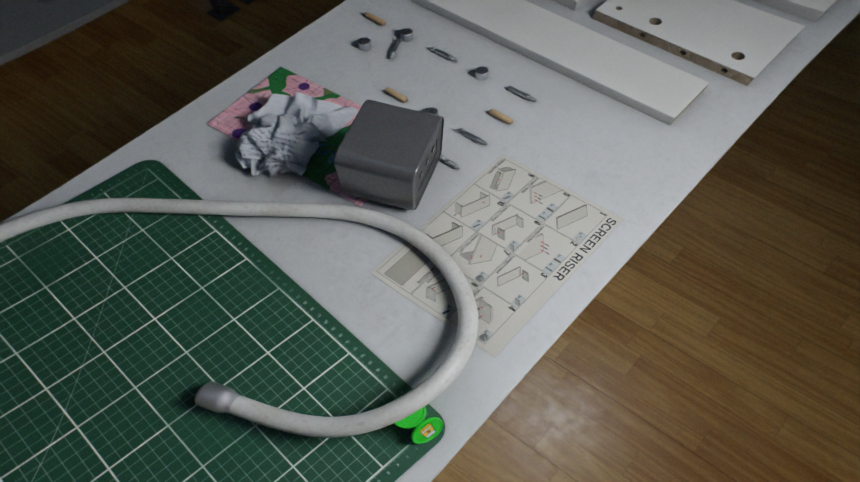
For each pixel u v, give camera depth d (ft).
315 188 1.953
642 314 4.280
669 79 2.105
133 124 5.234
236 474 1.507
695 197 4.776
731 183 4.839
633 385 4.025
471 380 1.625
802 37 2.263
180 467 1.518
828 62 5.480
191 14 5.933
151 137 2.068
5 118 5.275
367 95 2.155
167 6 5.993
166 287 1.770
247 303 1.740
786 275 4.421
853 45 5.570
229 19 5.893
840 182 4.828
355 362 1.646
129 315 1.727
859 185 4.810
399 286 1.767
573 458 3.798
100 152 5.083
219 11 5.861
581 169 1.977
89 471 1.522
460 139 2.048
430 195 1.933
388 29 2.325
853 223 4.636
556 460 3.793
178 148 2.042
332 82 2.189
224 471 1.511
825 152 4.979
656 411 3.938
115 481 1.508
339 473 1.504
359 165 1.649
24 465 1.537
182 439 1.552
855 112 5.184
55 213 1.844
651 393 3.997
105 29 5.832
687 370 4.073
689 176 1.956
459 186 1.949
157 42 5.741
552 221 1.874
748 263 4.475
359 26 2.335
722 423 3.898
